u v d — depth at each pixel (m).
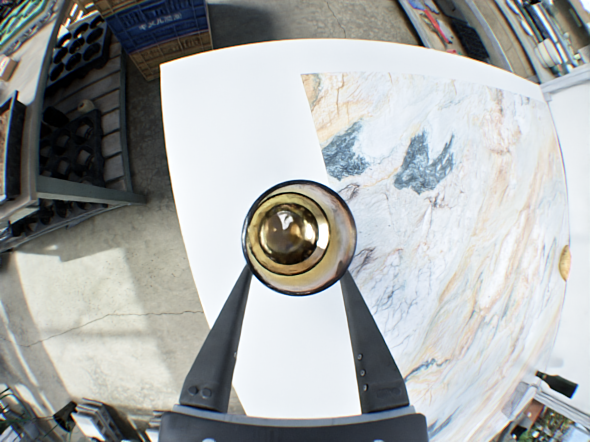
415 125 0.313
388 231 0.307
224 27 1.044
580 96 0.260
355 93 0.298
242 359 0.284
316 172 0.294
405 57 0.313
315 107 0.290
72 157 0.683
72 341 0.937
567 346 0.378
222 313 0.125
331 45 0.295
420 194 0.314
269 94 0.284
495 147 0.344
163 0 0.524
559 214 0.408
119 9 0.471
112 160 0.804
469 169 0.331
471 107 0.334
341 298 0.301
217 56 0.272
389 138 0.306
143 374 1.011
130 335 1.004
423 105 0.315
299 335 0.294
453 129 0.325
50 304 0.913
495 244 0.345
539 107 0.392
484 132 0.339
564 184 0.421
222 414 0.077
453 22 1.010
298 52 0.288
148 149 1.012
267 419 0.076
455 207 0.325
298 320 0.294
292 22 1.098
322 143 0.292
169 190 1.033
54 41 0.307
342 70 0.297
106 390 0.965
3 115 0.221
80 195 0.505
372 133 0.302
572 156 0.378
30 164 0.284
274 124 0.285
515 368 0.392
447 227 0.323
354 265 0.301
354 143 0.298
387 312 0.310
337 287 0.300
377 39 1.176
